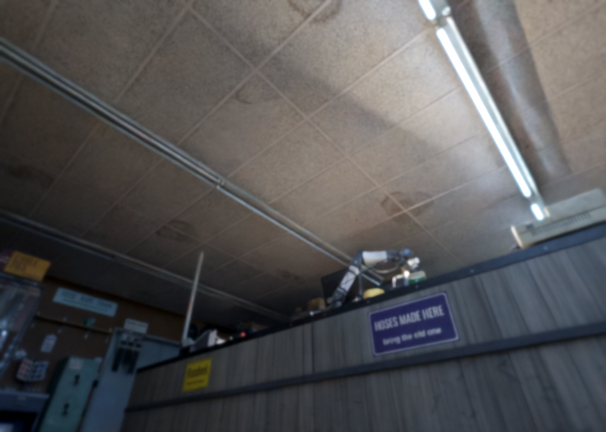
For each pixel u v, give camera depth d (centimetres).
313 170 339.8
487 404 130.6
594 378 113.8
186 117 286.9
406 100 273.4
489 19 223.0
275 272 525.5
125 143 310.9
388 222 414.5
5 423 428.1
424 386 149.1
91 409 511.8
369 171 340.8
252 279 546.0
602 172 340.9
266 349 227.9
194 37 232.5
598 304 121.9
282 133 301.2
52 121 290.1
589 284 126.3
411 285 176.3
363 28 227.3
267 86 263.2
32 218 408.5
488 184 356.1
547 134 301.8
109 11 219.1
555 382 120.1
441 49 239.5
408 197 374.4
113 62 247.4
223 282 555.6
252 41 234.9
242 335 269.9
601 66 249.5
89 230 430.1
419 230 428.6
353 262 226.7
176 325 661.2
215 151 318.5
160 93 268.0
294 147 315.0
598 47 238.0
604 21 223.9
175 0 214.0
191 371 275.6
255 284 560.8
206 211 396.2
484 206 387.4
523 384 125.9
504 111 281.9
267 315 655.8
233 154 321.7
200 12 219.7
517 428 121.3
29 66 239.9
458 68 241.1
